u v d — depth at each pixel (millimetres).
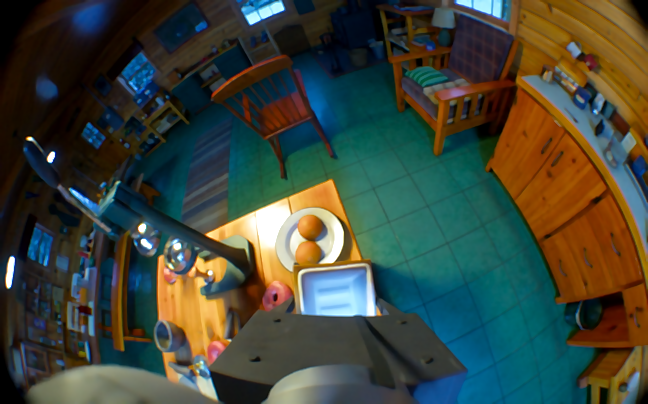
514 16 653
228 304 563
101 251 1390
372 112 2048
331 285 253
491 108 1267
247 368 82
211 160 2500
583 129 437
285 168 2007
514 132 919
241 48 2950
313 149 2018
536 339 773
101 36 1025
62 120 1801
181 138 3294
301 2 2510
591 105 443
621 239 289
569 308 711
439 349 99
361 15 2153
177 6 1777
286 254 571
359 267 239
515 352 801
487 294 1058
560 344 654
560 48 490
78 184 2692
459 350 959
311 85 2649
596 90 385
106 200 249
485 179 1397
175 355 517
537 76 633
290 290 528
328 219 583
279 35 3070
